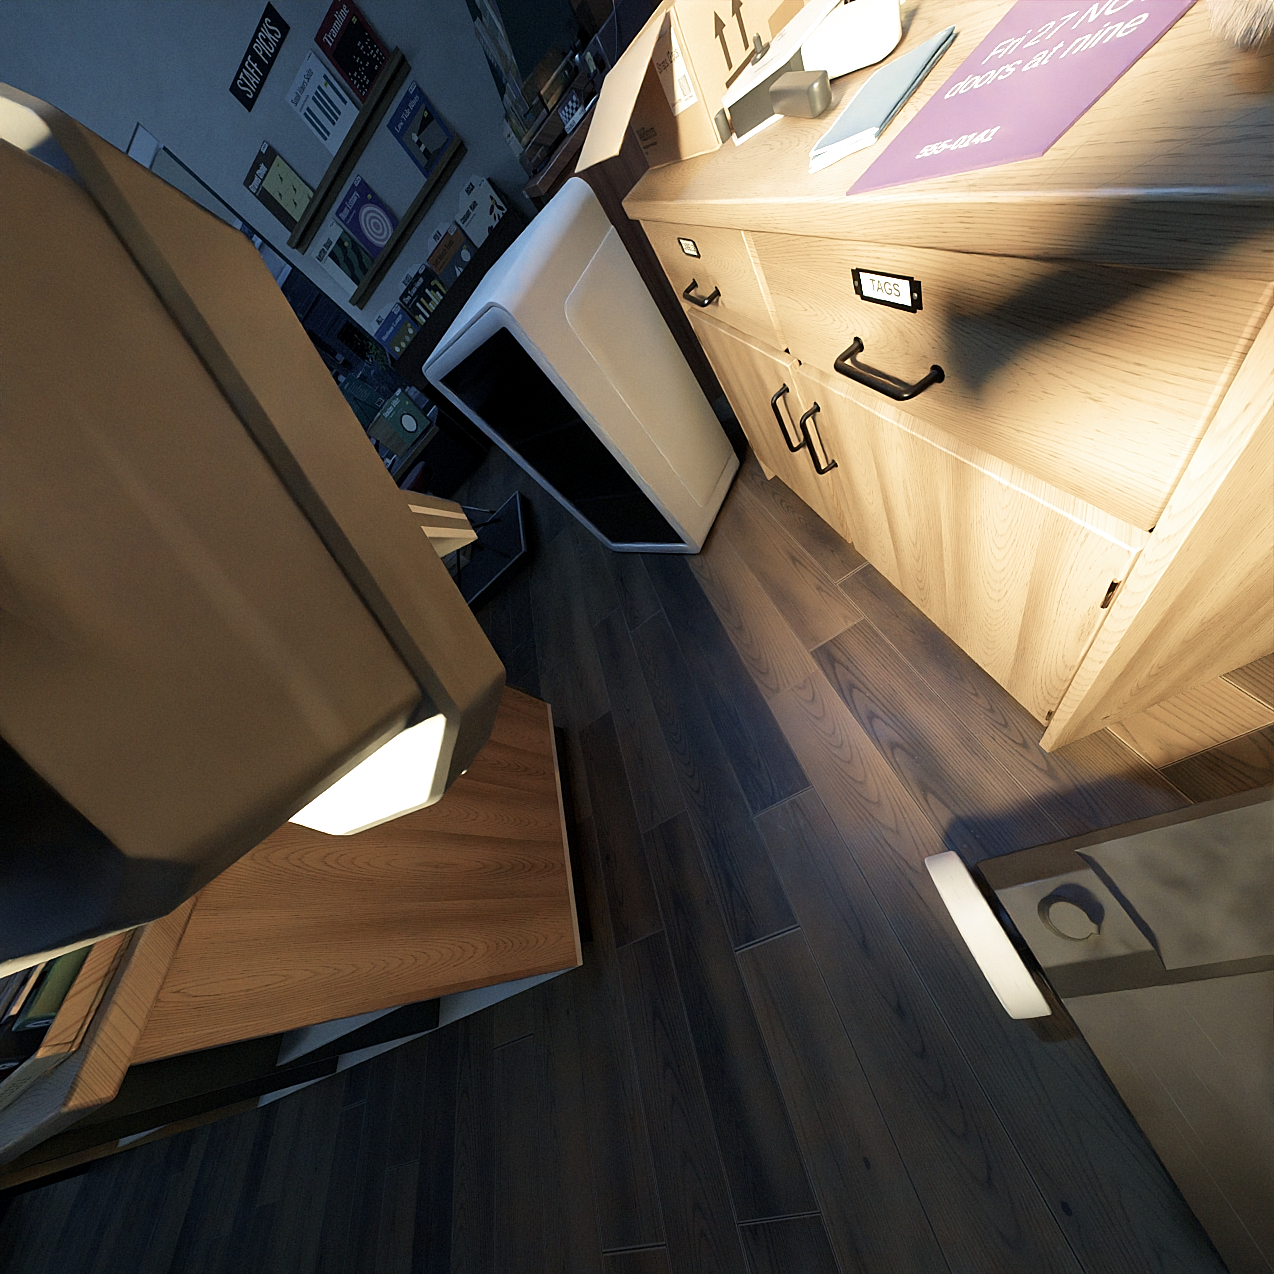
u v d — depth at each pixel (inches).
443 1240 37.24
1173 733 24.31
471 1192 37.58
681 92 21.69
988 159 8.95
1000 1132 22.00
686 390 46.14
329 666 2.18
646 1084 32.88
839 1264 23.33
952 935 26.21
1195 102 6.70
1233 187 5.81
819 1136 25.94
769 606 45.49
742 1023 30.82
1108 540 12.17
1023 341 10.62
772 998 30.38
